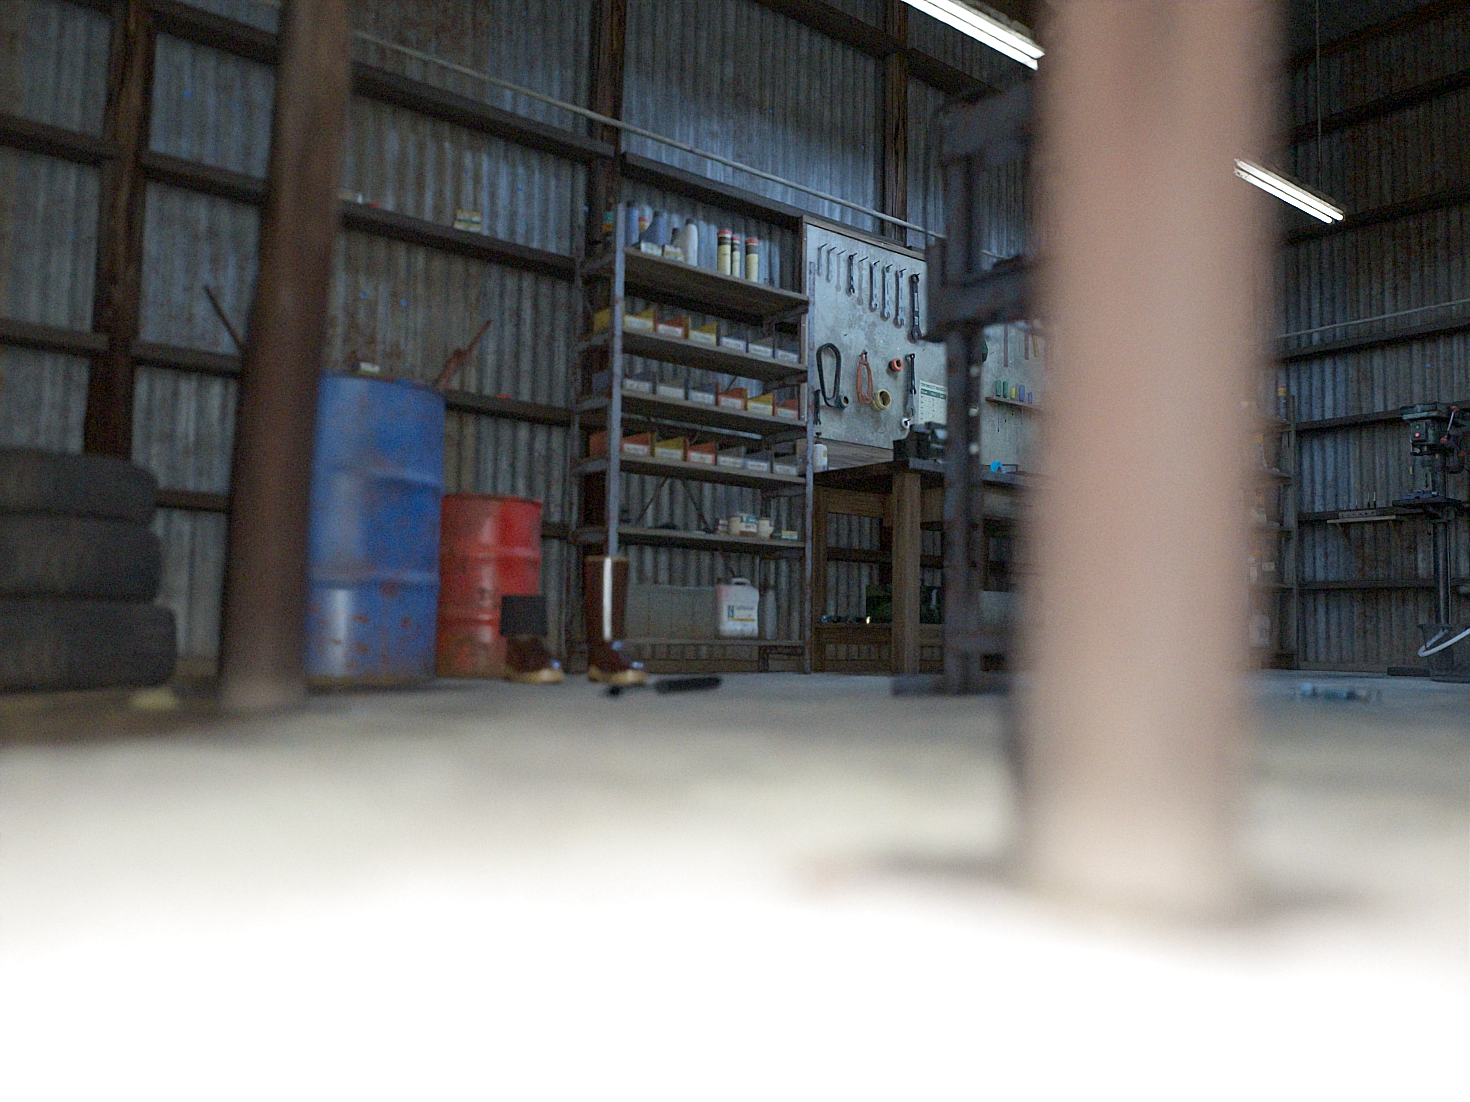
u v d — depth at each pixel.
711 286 4.641
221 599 3.743
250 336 2.134
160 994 0.463
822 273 5.261
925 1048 0.418
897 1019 0.449
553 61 4.614
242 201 3.800
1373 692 3.866
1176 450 0.646
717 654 5.007
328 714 2.013
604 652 3.487
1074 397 0.684
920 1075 0.392
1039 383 0.734
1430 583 6.807
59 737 1.495
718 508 5.051
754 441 4.987
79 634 2.580
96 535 2.672
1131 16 0.681
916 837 0.864
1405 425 7.111
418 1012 0.447
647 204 4.871
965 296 3.088
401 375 4.143
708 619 4.437
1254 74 0.681
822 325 5.246
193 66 3.757
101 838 0.801
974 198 3.229
